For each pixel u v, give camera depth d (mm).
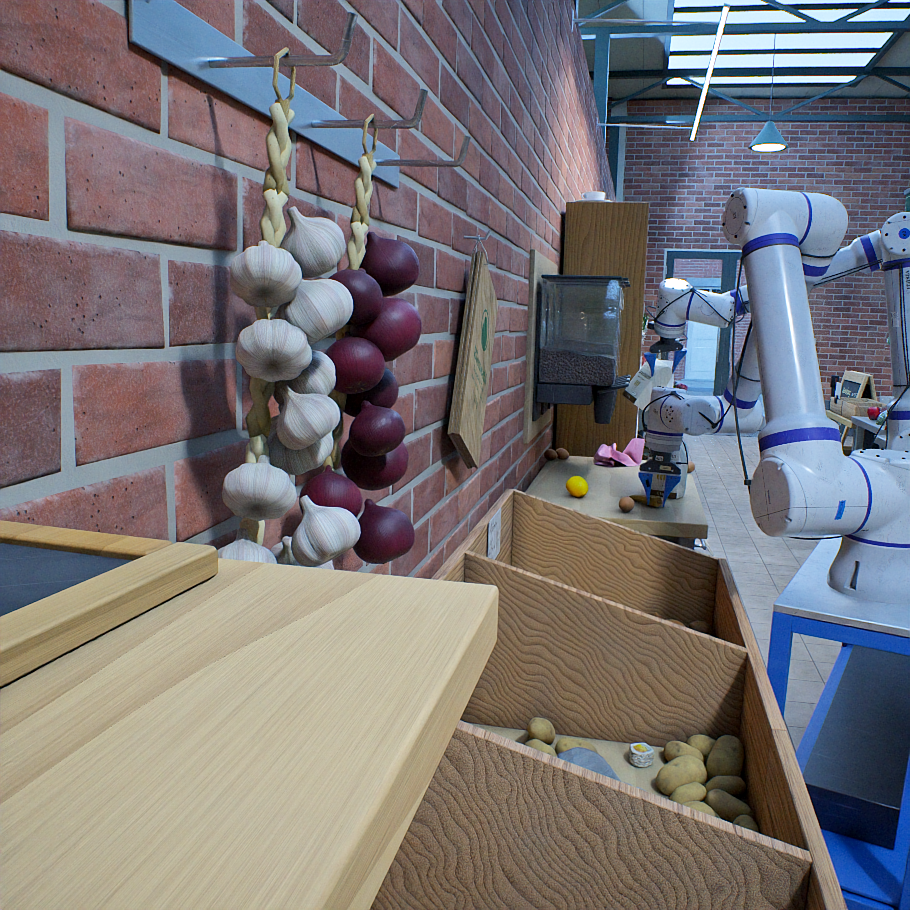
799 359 1610
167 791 140
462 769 926
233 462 699
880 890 1555
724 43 8271
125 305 536
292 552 629
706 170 10296
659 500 2293
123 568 232
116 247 527
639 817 888
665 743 1482
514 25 1923
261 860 123
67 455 493
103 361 522
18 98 432
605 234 3162
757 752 1247
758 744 1244
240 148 675
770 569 4473
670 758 1416
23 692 175
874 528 1584
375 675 191
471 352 1457
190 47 579
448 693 193
